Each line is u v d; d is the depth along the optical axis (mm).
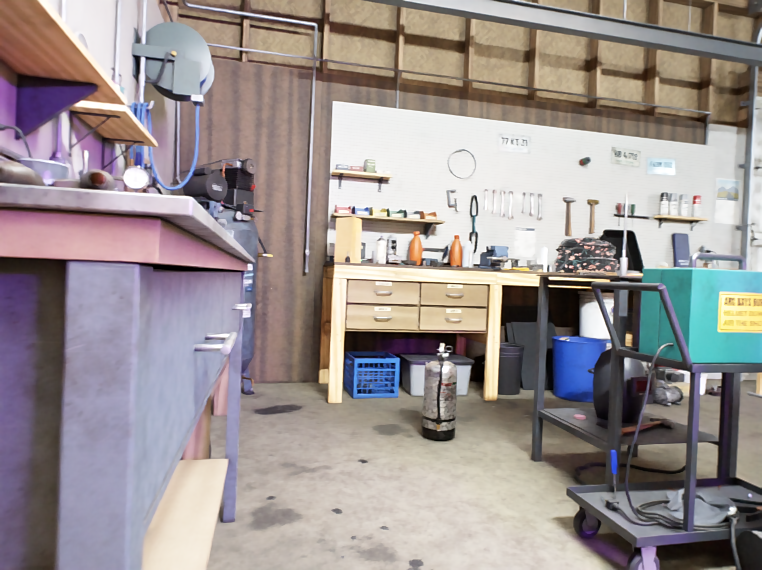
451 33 4287
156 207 289
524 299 4351
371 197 4007
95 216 291
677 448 2697
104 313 293
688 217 4549
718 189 4776
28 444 321
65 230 288
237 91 3789
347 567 1471
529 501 1967
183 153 3712
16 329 319
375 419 3009
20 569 331
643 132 4584
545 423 3074
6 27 1119
